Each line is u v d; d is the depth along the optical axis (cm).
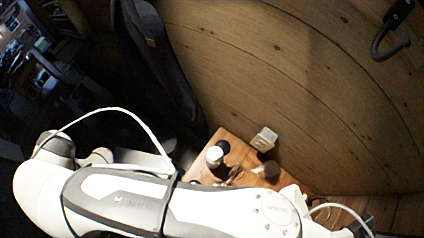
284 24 19.1
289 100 35.7
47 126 178.2
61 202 11.6
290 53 23.9
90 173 14.2
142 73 54.0
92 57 97.1
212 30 29.7
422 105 7.5
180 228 11.2
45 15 44.2
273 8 17.3
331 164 43.6
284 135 50.5
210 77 48.3
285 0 14.6
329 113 29.3
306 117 36.3
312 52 20.4
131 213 11.5
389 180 25.2
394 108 14.0
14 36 203.1
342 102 24.1
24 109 189.3
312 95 29.1
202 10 25.1
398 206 22.1
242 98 48.3
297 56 23.5
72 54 63.2
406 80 8.5
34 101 176.6
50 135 22.2
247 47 29.3
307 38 18.6
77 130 175.0
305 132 41.5
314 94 28.4
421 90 6.4
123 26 30.3
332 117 29.5
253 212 12.1
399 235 17.3
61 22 49.8
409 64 5.9
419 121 9.6
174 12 28.8
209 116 77.2
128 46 38.7
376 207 31.5
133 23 27.5
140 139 135.6
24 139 175.7
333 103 26.2
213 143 76.5
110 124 135.1
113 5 22.8
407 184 19.0
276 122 47.5
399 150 17.7
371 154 26.5
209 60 40.8
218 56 37.3
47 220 12.5
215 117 74.0
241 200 13.2
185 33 34.8
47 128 177.5
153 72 48.6
